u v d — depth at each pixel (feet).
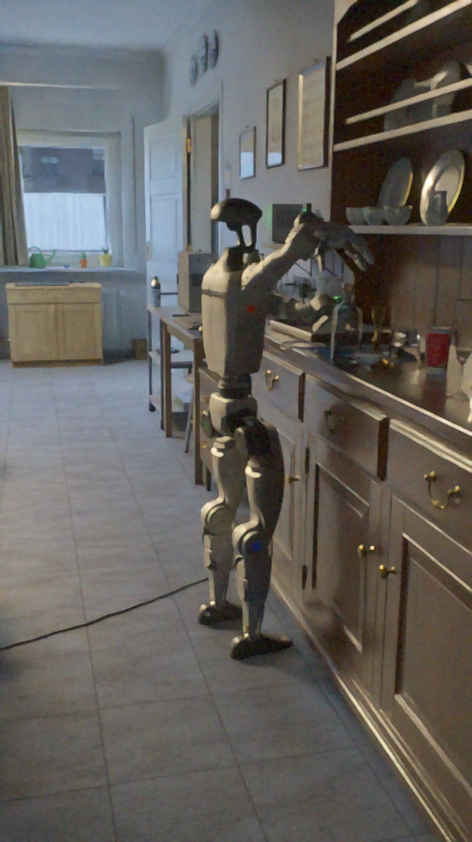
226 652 7.970
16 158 23.571
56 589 9.317
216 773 6.215
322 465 7.394
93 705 7.080
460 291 7.846
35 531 11.068
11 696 7.207
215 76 17.821
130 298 25.607
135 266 24.999
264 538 7.630
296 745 6.556
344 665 7.098
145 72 24.195
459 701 5.120
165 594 9.169
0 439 15.770
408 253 8.887
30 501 12.262
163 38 22.035
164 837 5.566
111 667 7.687
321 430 7.223
